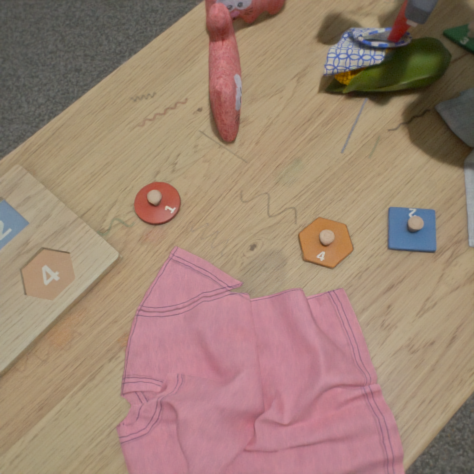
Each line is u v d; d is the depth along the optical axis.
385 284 0.594
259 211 0.636
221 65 0.620
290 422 0.522
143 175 0.664
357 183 0.642
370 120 0.673
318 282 0.600
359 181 0.642
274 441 0.524
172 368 0.572
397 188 0.636
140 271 0.618
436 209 0.623
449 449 1.002
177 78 0.715
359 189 0.639
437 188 0.633
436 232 0.613
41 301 0.598
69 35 1.431
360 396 0.532
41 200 0.645
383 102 0.681
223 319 0.569
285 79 0.704
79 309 0.606
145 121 0.693
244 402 0.515
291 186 0.646
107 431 0.555
